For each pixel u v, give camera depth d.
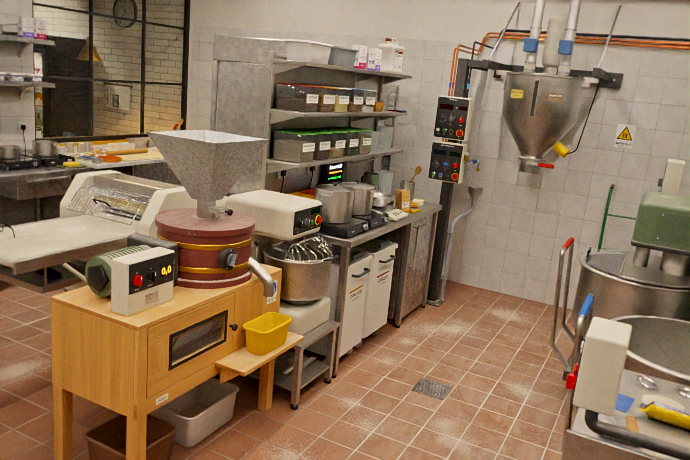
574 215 5.388
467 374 4.075
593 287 3.616
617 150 5.147
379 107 4.723
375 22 5.925
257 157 4.464
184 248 2.812
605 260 4.026
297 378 3.390
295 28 6.327
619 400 2.050
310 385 3.727
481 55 5.524
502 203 5.657
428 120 5.846
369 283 4.136
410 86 5.872
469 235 5.849
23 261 2.759
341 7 6.059
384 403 3.602
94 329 2.497
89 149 5.834
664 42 4.833
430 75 5.766
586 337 1.581
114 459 2.670
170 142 2.786
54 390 2.685
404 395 3.718
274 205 3.329
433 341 4.548
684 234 3.335
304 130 3.957
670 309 3.411
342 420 3.382
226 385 3.308
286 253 3.313
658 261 3.839
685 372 2.886
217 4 6.711
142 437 2.525
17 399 3.275
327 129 4.202
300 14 6.275
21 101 5.272
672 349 2.891
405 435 3.294
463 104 4.861
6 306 4.429
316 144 4.023
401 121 5.971
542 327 5.036
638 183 5.116
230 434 3.149
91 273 2.571
